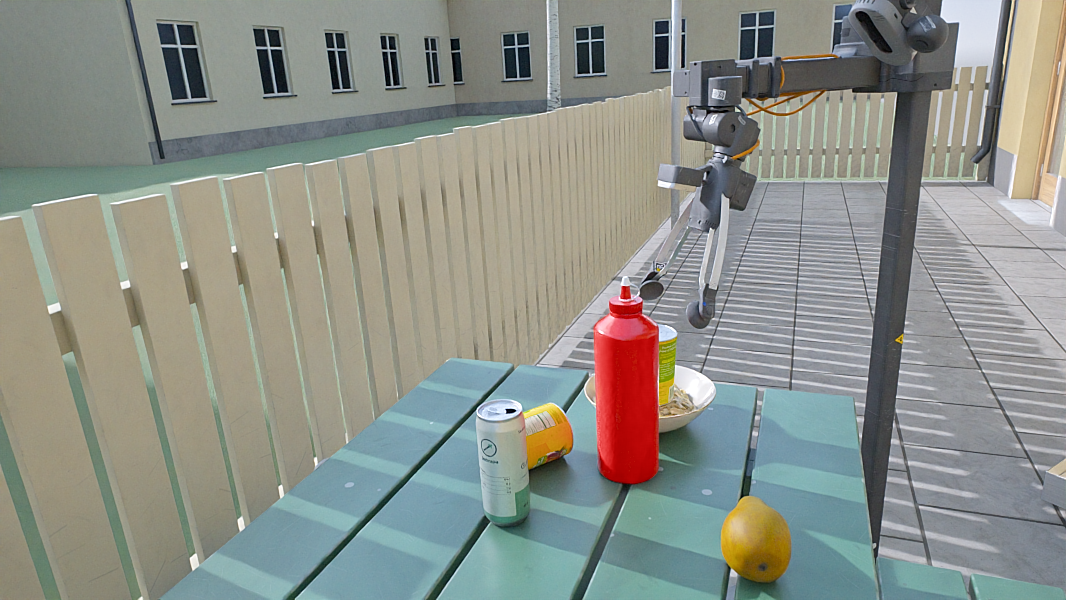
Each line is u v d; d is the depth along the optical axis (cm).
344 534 84.1
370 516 88.6
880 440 126.7
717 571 74.1
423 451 101.9
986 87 655.5
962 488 206.2
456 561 79.2
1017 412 247.3
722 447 98.0
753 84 102.1
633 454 89.0
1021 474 211.1
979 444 228.6
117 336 115.3
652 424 88.9
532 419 93.7
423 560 78.6
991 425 239.8
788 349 312.9
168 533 127.3
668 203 582.7
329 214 165.1
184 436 129.4
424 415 112.9
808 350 310.6
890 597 108.2
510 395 118.1
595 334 87.2
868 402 126.9
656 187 532.1
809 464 92.6
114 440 116.0
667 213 578.6
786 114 109.9
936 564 176.4
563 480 92.4
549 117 301.6
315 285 161.9
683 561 75.9
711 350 317.3
